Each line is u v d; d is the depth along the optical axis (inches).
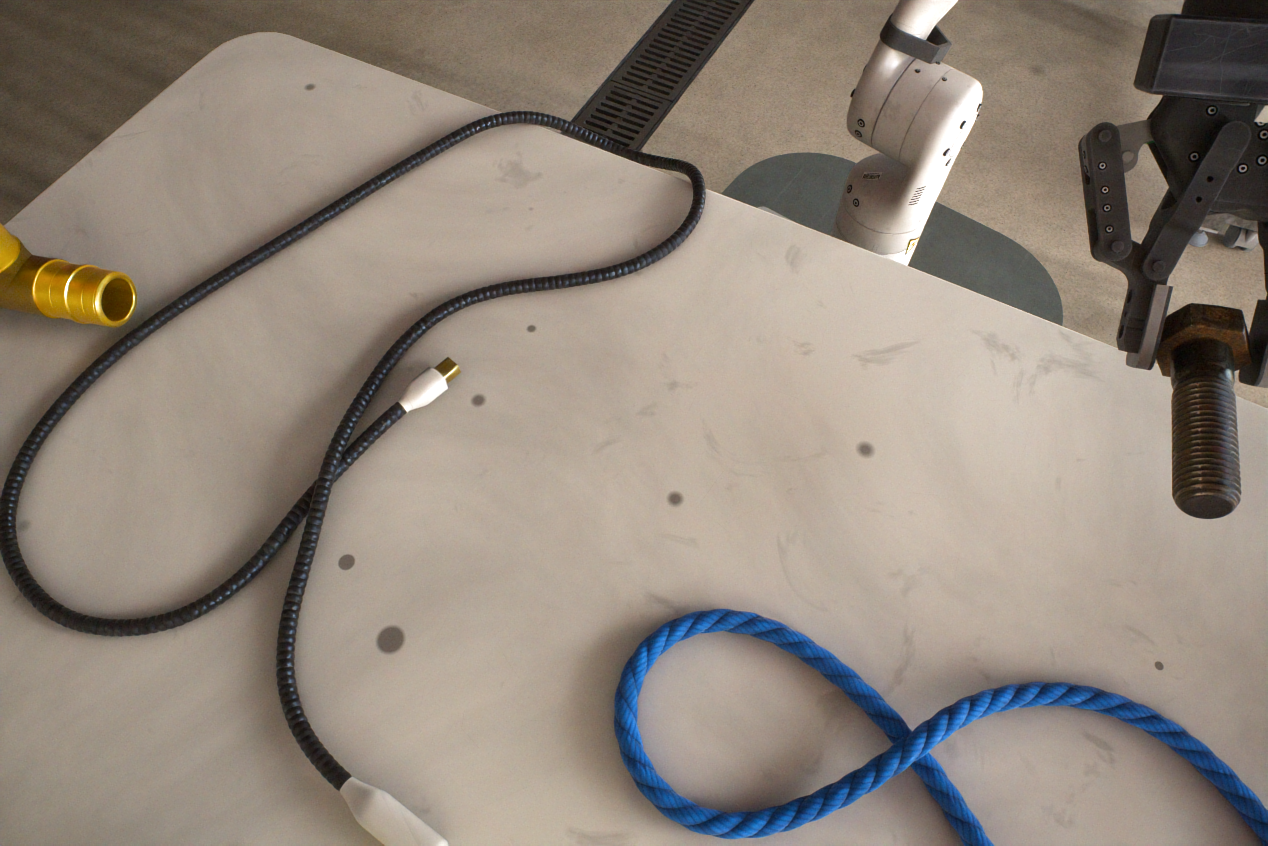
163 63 66.69
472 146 20.12
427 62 66.51
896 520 15.23
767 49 67.41
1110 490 15.54
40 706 13.49
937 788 12.62
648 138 62.06
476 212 19.02
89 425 16.19
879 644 14.09
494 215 18.98
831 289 17.93
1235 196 13.05
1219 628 14.20
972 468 15.77
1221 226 54.54
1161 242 13.47
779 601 14.47
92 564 14.74
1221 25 10.32
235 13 70.00
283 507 15.33
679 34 68.55
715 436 16.10
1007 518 15.25
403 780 12.99
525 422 16.25
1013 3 70.96
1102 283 55.28
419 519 15.22
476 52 67.14
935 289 17.94
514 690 13.70
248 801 12.81
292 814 12.72
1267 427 16.24
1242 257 56.56
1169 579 14.66
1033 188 59.68
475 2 70.56
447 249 18.46
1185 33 10.49
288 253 18.41
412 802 12.83
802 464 15.81
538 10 69.97
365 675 13.80
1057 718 13.47
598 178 19.57
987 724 13.42
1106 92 65.15
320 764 12.72
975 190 59.53
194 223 18.87
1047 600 14.47
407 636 14.14
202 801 12.80
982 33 68.76
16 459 15.48
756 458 15.87
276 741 13.26
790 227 18.82
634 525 15.17
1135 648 14.04
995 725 13.42
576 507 15.35
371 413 16.34
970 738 13.32
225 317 17.52
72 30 69.09
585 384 16.69
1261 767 13.05
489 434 16.11
